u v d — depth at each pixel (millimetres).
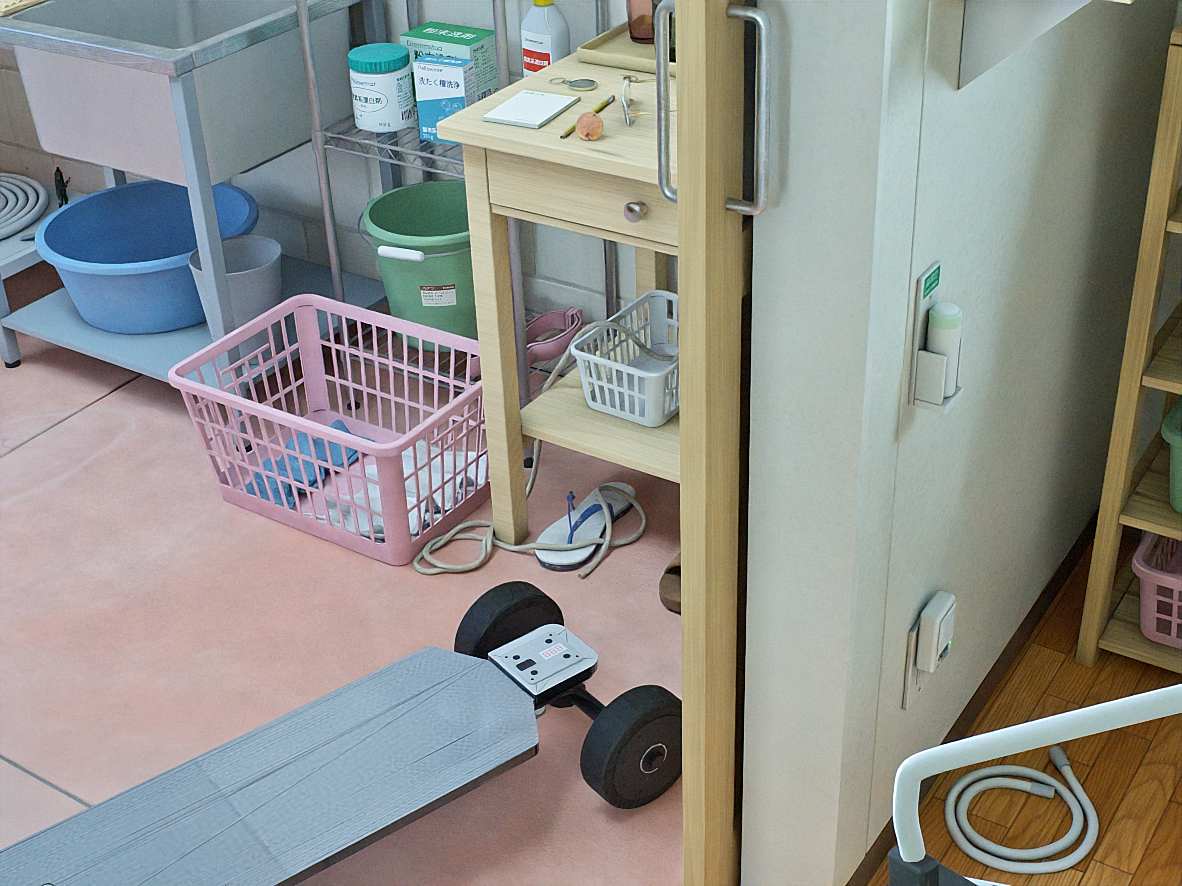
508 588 2290
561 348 2925
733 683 1788
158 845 1894
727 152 1437
